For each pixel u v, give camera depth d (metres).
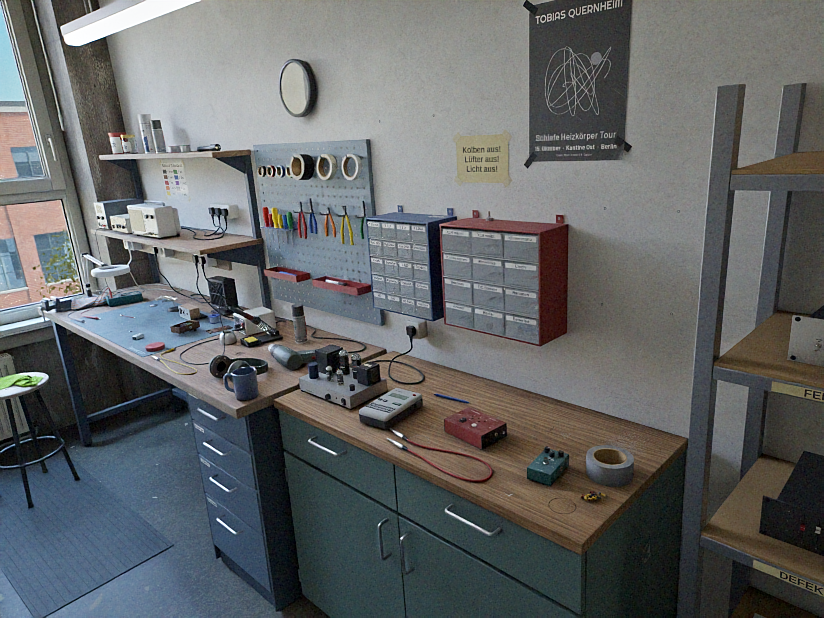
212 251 2.786
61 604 2.490
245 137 2.872
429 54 1.988
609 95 1.604
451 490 1.542
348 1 2.184
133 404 3.942
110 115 3.716
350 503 1.921
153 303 3.455
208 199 3.276
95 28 2.346
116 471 3.464
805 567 1.168
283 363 2.328
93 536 2.899
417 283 2.075
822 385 1.052
